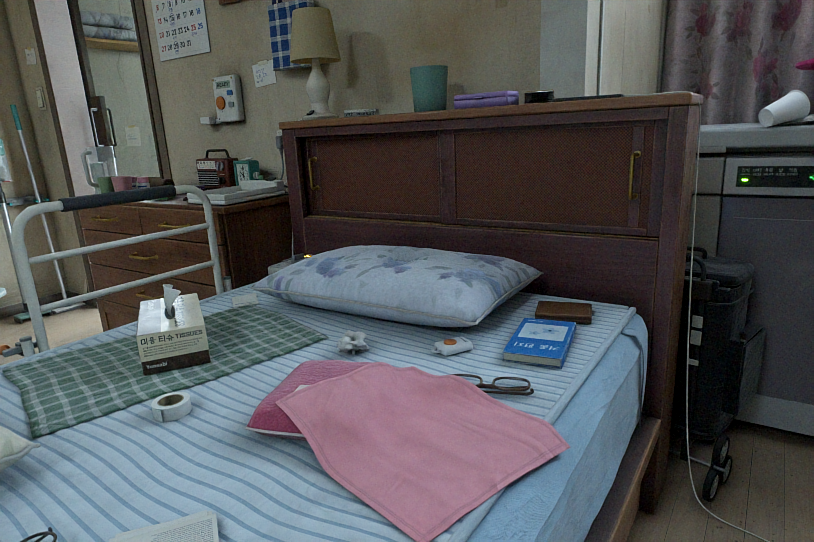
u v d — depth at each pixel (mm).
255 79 2028
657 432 1201
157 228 1813
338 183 1673
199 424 772
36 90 2979
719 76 2007
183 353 955
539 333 991
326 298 1157
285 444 711
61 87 2905
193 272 1757
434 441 698
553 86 1426
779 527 1252
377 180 1585
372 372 807
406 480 621
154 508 602
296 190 1720
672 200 1116
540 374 872
